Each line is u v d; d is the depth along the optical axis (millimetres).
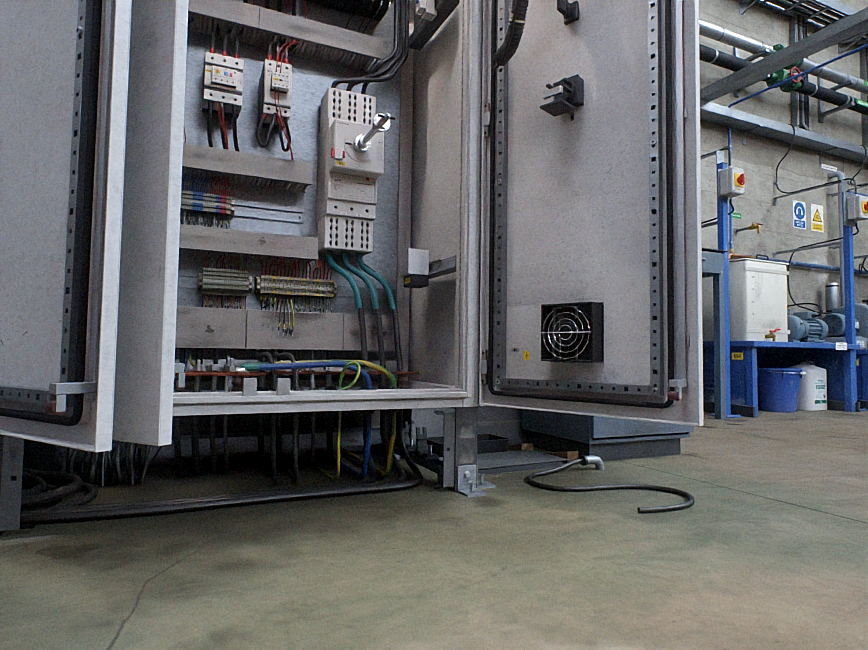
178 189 721
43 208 770
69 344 683
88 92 707
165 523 1046
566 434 1770
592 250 1145
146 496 1235
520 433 2015
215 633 644
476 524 1068
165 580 789
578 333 1122
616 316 1101
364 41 1618
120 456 1331
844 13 4200
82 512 1049
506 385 1258
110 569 825
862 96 4634
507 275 1293
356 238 1571
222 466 1533
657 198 1037
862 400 3606
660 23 1064
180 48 726
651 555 917
